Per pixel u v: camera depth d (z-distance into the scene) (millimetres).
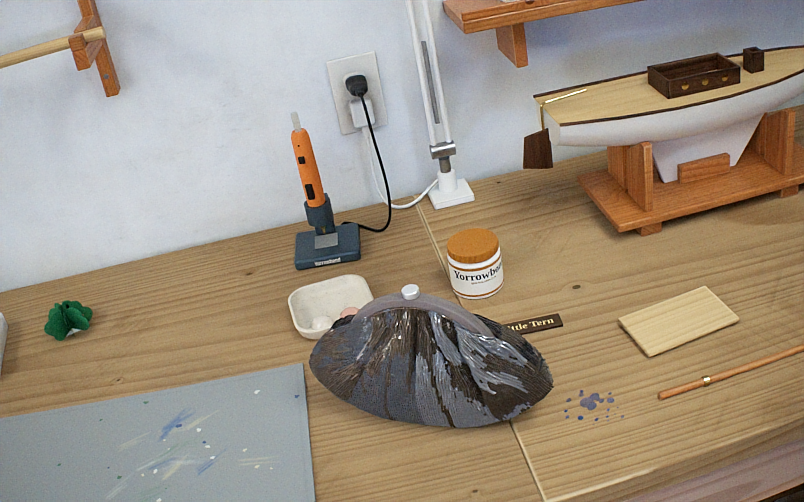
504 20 1036
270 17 1103
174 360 989
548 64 1198
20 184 1154
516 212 1147
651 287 945
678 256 987
